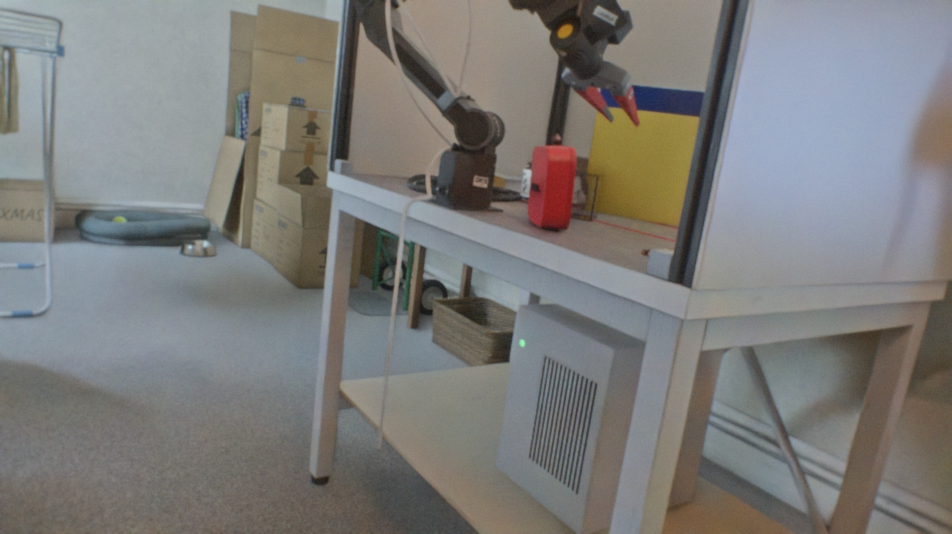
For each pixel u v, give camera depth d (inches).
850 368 62.39
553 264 31.64
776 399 68.55
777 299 28.73
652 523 28.28
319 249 122.36
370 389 58.55
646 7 57.04
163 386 74.61
